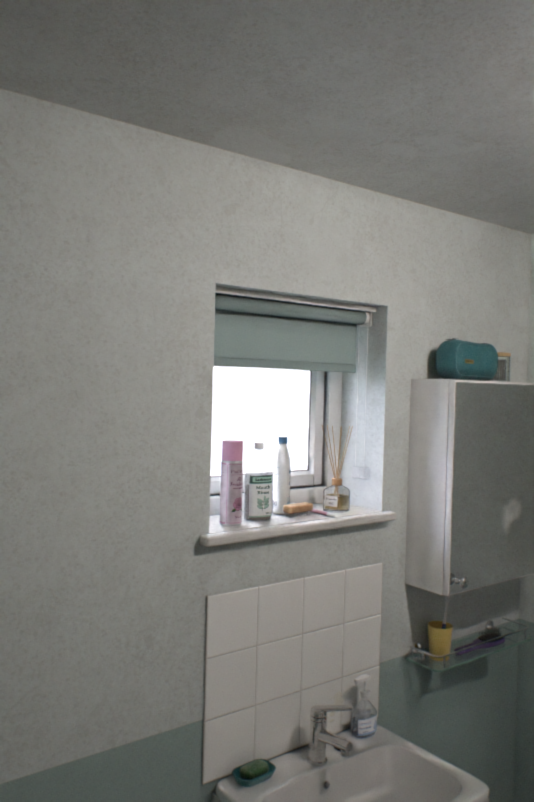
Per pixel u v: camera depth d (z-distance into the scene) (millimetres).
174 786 1636
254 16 1062
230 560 1715
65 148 1432
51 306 1424
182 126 1525
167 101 1391
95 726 1509
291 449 2108
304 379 2131
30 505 1409
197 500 1652
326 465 2155
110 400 1509
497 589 2407
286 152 1676
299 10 1042
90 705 1501
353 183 1915
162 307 1580
